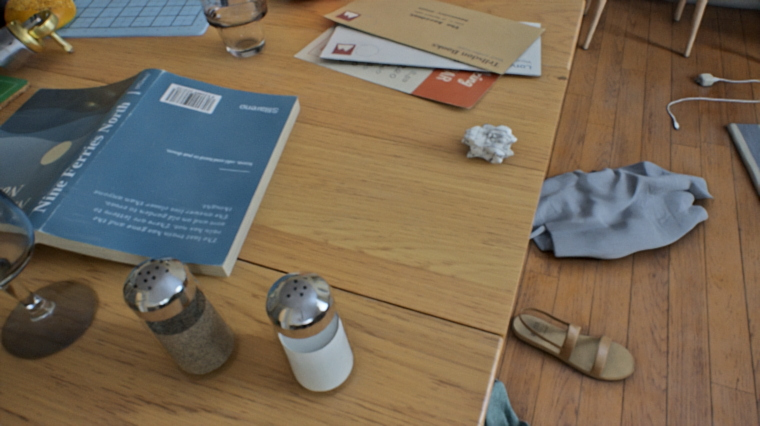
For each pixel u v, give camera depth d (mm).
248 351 313
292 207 392
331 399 290
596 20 1769
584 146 1505
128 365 310
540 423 982
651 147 1489
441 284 339
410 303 330
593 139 1524
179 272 253
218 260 342
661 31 1911
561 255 1210
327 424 281
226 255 345
